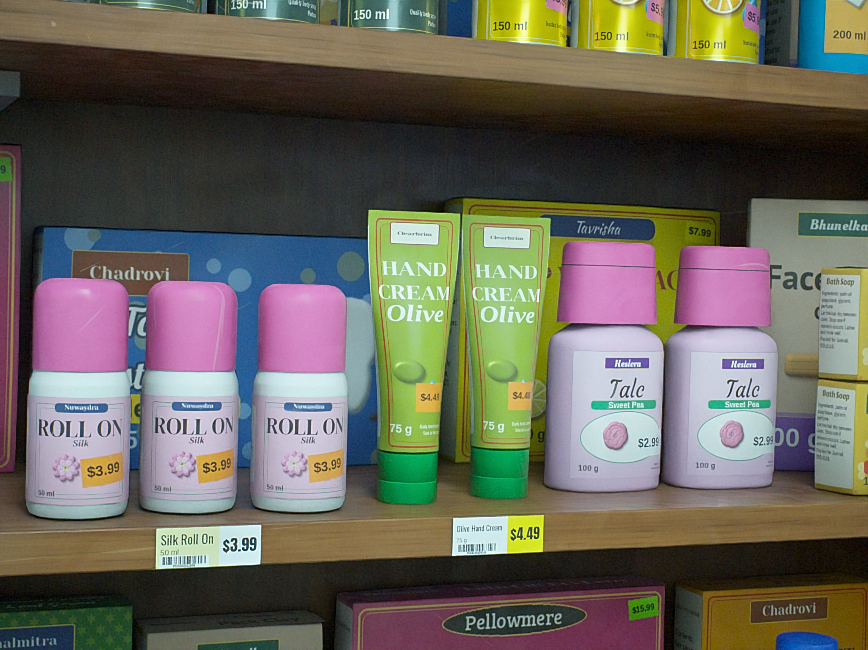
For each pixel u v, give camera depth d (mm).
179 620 840
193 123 847
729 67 727
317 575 885
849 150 981
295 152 870
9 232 774
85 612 797
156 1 672
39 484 641
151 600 849
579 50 697
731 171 977
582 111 797
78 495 638
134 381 800
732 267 797
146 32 624
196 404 660
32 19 607
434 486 721
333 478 681
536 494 759
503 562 928
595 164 941
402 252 720
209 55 634
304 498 674
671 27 792
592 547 710
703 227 925
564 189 934
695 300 796
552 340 781
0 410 775
